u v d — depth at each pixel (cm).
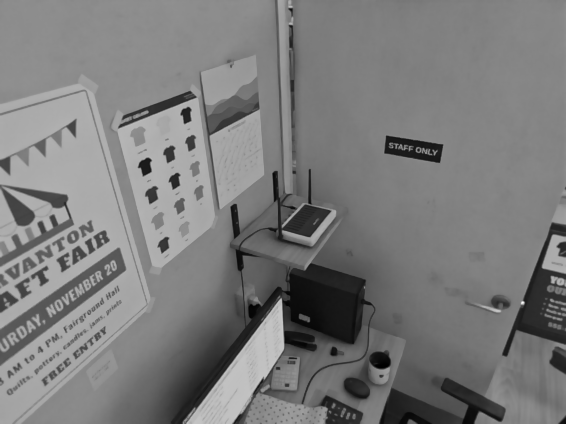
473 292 152.3
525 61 109.7
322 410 138.0
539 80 110.1
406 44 123.4
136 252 98.7
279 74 141.8
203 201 118.9
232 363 113.4
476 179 131.8
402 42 123.7
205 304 132.5
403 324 178.0
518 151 121.3
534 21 104.5
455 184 136.2
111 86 82.1
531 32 105.9
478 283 149.4
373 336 168.6
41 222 74.7
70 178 78.2
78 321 87.3
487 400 146.2
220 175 122.7
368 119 141.3
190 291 123.2
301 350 163.4
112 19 78.8
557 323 224.6
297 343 165.6
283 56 140.4
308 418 137.5
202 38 103.3
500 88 115.9
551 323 226.2
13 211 69.5
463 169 132.5
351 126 145.9
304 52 141.7
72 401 90.7
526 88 112.6
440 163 135.5
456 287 155.1
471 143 127.3
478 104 120.9
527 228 130.7
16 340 75.1
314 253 129.2
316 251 130.5
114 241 91.7
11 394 76.5
